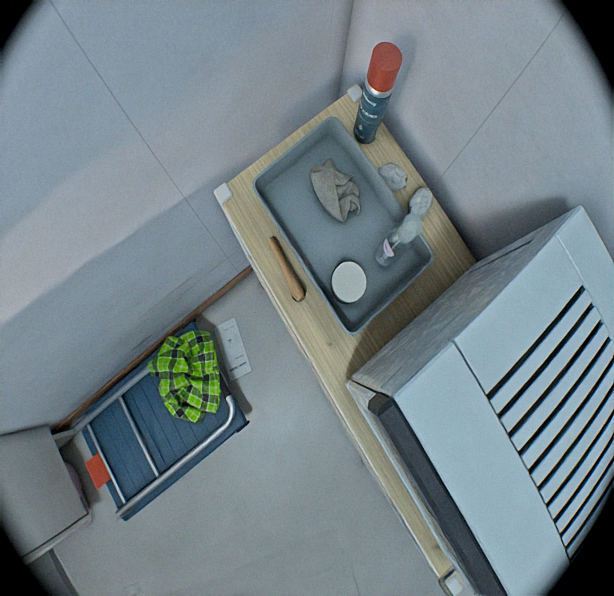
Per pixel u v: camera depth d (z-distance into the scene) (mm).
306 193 616
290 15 482
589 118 295
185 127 528
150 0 330
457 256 598
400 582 1196
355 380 504
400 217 580
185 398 1154
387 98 515
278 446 1284
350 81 693
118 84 386
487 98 412
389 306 584
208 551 1218
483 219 545
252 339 1349
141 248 715
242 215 611
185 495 1253
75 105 365
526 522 275
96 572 1195
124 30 337
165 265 854
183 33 392
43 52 289
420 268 566
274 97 621
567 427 291
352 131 638
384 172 600
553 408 291
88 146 424
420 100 535
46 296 598
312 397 1313
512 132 404
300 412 1304
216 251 1006
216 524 1236
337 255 597
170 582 1196
